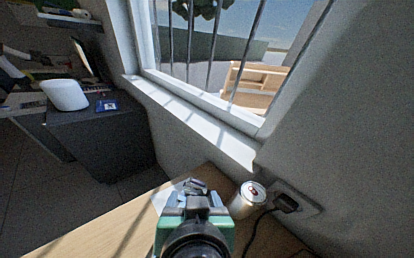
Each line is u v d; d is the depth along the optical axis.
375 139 0.165
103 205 1.021
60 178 1.169
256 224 0.331
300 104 0.211
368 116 0.162
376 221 0.197
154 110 0.765
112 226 0.305
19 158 1.300
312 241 0.297
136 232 0.300
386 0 0.126
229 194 0.396
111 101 0.887
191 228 0.121
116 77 1.205
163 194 0.378
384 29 0.132
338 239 0.251
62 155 1.220
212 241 0.118
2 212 0.926
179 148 0.702
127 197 1.087
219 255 0.108
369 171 0.181
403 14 0.122
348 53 0.155
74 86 0.709
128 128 0.889
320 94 0.188
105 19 0.785
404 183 0.162
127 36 0.796
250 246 0.298
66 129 0.681
